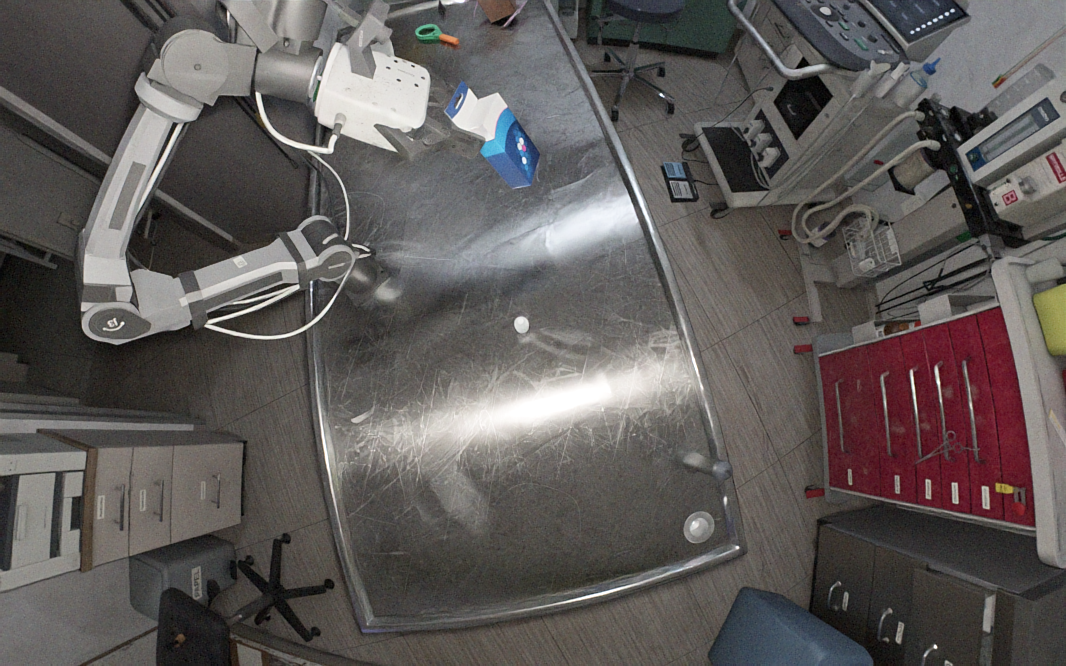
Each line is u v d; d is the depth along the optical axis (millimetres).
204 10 467
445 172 634
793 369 1415
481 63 715
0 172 818
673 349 550
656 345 552
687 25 1655
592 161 638
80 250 192
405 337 557
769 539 1234
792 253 1555
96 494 592
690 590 1194
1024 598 365
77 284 191
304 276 414
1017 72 597
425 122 306
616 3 1215
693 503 491
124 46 464
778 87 1171
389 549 474
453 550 476
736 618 1091
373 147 656
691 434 517
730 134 1493
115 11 386
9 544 358
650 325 560
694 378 531
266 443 1344
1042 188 452
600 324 560
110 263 207
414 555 473
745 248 1559
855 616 834
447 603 454
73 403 1318
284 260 398
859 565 891
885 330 1025
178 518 863
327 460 495
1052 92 378
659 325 560
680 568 454
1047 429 410
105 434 771
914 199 1118
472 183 626
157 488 802
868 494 933
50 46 390
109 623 679
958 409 633
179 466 908
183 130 229
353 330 560
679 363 545
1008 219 564
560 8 1751
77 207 1244
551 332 557
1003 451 495
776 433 1348
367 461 508
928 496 689
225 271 348
